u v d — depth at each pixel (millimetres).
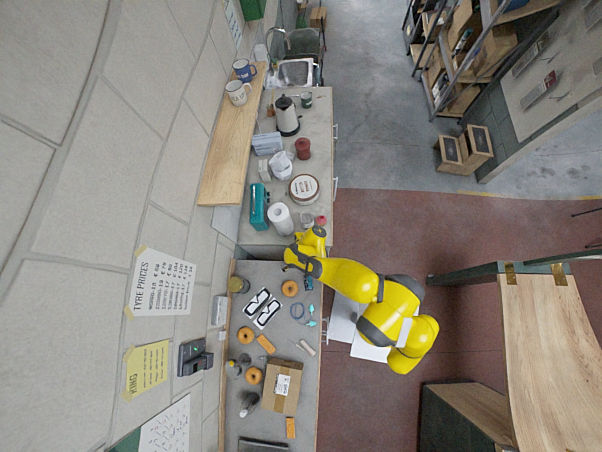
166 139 591
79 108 344
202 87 735
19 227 278
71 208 338
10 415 286
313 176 1174
